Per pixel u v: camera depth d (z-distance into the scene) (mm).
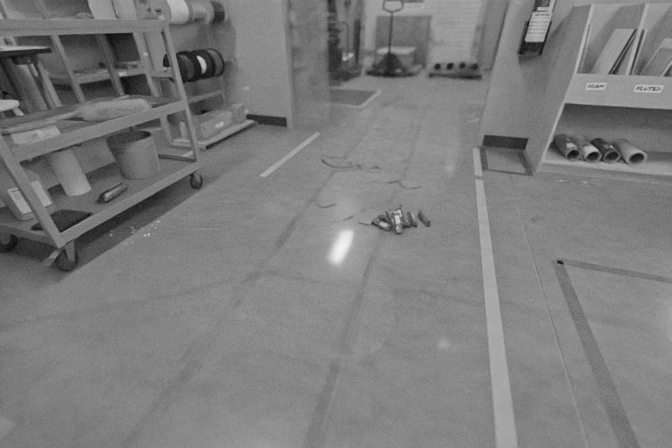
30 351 1044
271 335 1093
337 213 1790
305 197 1954
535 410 880
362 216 1761
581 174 2215
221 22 2785
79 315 1171
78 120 1518
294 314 1172
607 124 2381
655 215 1761
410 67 6551
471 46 6885
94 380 958
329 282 1315
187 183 2130
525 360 1010
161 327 1124
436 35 6983
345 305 1208
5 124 1439
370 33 7379
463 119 3501
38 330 1115
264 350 1044
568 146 2230
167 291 1275
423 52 7132
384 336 1088
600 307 1196
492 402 899
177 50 3219
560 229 1645
